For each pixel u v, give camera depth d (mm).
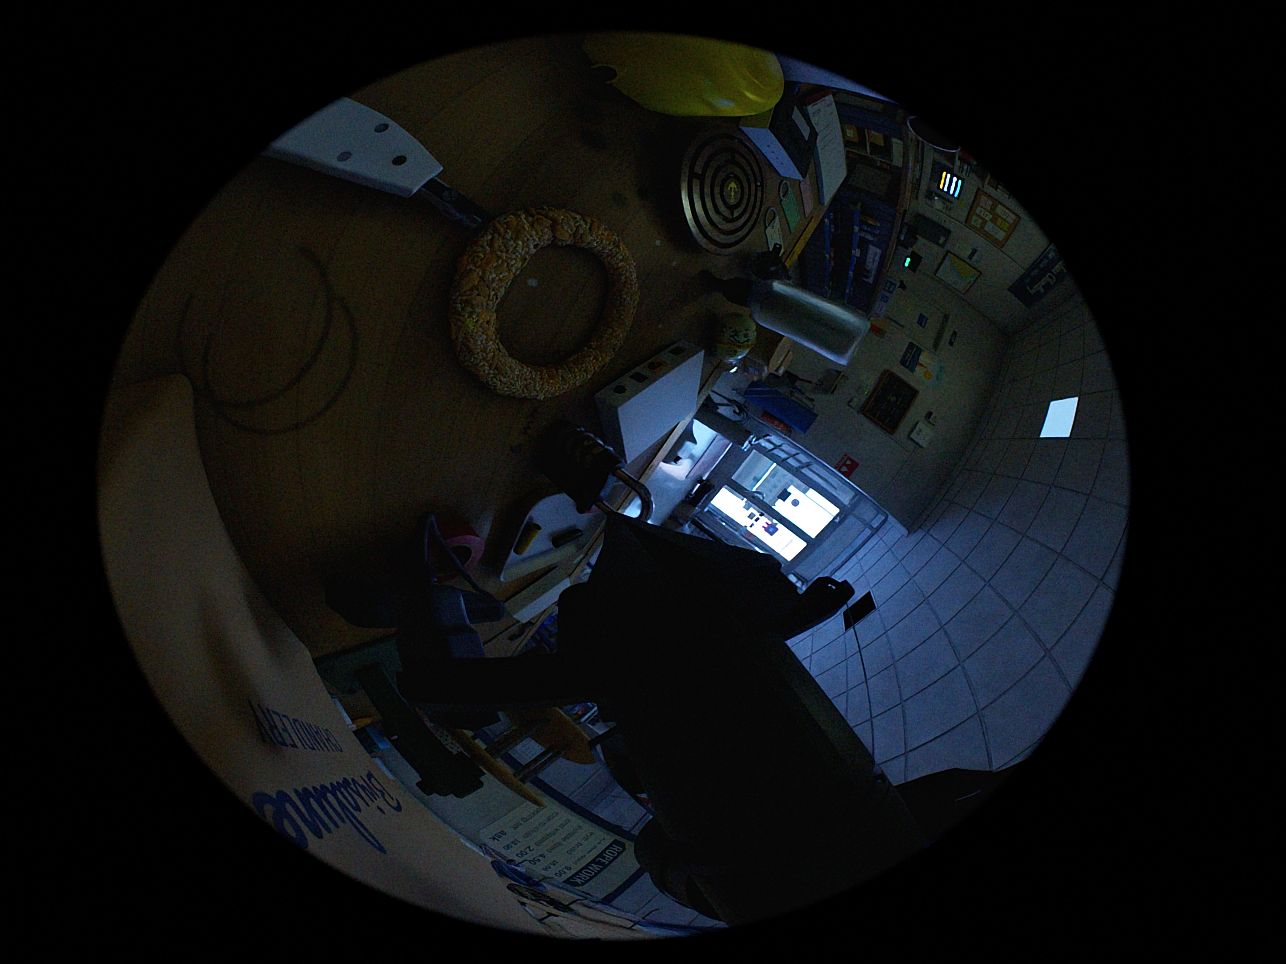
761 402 3563
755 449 5070
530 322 133
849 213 830
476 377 126
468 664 65
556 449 212
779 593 81
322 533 115
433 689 58
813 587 113
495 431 173
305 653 119
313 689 88
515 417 177
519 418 181
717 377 353
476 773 161
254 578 79
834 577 4279
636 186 91
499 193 64
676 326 220
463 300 90
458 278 83
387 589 150
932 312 1993
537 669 59
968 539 1513
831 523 4421
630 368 223
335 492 111
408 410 119
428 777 129
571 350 168
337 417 91
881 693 1285
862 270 1345
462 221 65
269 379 55
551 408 195
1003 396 1401
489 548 262
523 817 445
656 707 51
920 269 1733
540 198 76
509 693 62
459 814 359
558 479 218
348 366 82
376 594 128
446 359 116
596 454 189
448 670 61
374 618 115
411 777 428
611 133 52
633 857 314
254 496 70
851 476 3287
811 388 3420
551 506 284
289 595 106
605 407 212
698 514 5864
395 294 75
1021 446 986
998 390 1512
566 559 442
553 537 339
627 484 186
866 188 512
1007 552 866
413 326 92
